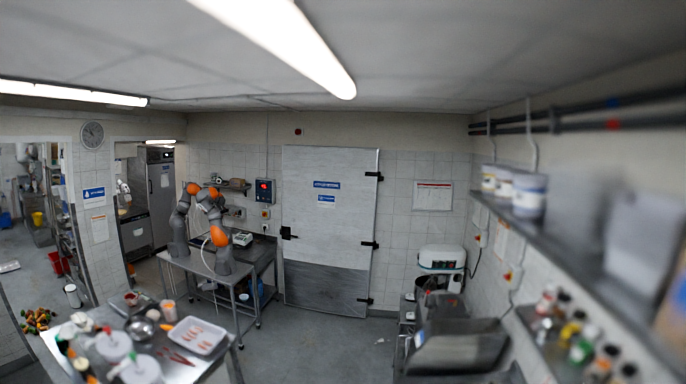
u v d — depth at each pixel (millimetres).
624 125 455
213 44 712
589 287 347
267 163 2973
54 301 1465
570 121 832
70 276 2085
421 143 2561
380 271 2660
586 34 390
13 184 2617
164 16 482
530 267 1030
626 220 312
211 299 2480
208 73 1083
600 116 621
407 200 2596
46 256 2191
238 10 355
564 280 707
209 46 727
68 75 812
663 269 161
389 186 2641
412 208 2572
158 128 2784
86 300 1817
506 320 1112
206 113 3197
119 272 2011
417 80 1150
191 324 1270
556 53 554
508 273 1166
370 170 2597
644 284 203
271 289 2861
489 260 1636
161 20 500
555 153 956
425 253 2120
